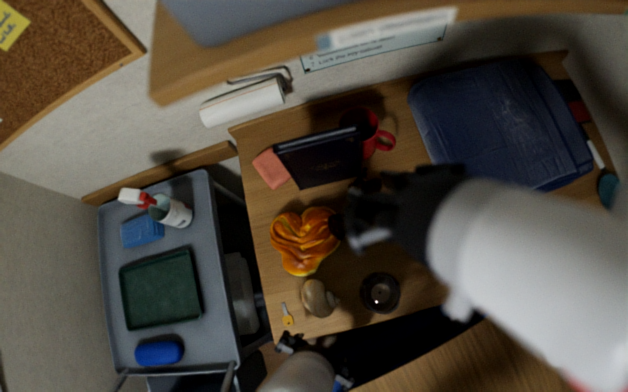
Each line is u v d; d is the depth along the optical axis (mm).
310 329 583
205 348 669
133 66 419
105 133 557
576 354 75
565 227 96
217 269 713
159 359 642
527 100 512
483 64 600
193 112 588
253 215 665
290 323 590
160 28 221
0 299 446
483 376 637
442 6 175
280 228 605
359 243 242
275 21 187
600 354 64
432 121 551
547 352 92
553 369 591
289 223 598
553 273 92
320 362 343
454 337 683
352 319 573
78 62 355
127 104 500
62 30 292
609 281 69
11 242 520
